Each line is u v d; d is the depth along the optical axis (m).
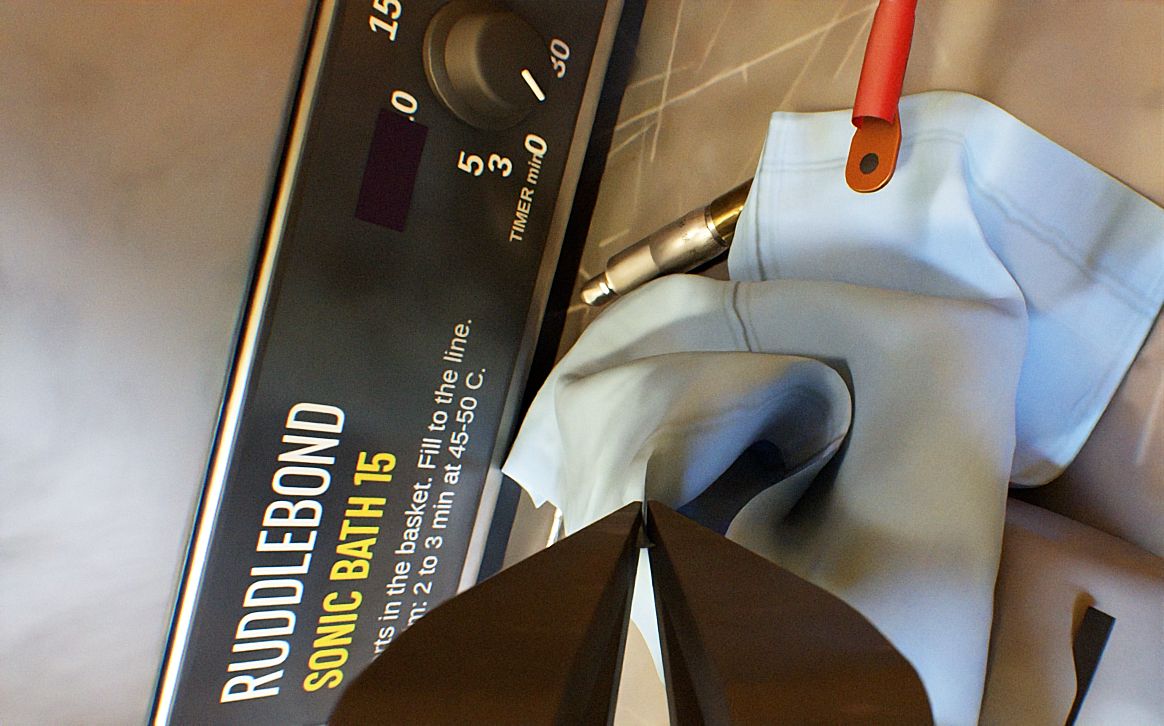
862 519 0.136
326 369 0.249
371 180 0.245
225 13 0.209
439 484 0.289
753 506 0.165
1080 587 0.126
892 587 0.124
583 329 0.321
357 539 0.270
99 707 0.226
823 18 0.260
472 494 0.300
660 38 0.314
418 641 0.077
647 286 0.251
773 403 0.176
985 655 0.121
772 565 0.104
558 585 0.096
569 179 0.302
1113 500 0.184
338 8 0.227
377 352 0.260
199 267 0.219
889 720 0.070
